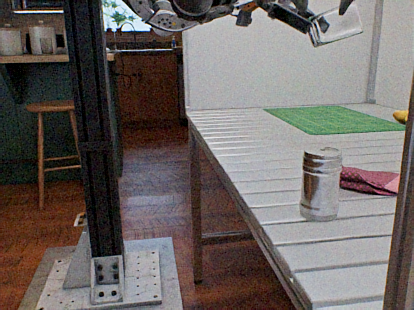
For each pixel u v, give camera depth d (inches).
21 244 79.31
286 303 59.87
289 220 21.52
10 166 112.66
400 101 54.98
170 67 180.17
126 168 127.24
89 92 28.15
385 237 19.43
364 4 57.80
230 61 57.17
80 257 31.64
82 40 27.11
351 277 16.18
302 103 60.66
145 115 184.50
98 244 31.94
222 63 57.08
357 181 25.28
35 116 109.90
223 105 58.86
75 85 27.87
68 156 106.10
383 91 58.75
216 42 56.11
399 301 9.36
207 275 67.48
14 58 92.74
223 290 63.29
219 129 44.73
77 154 114.77
